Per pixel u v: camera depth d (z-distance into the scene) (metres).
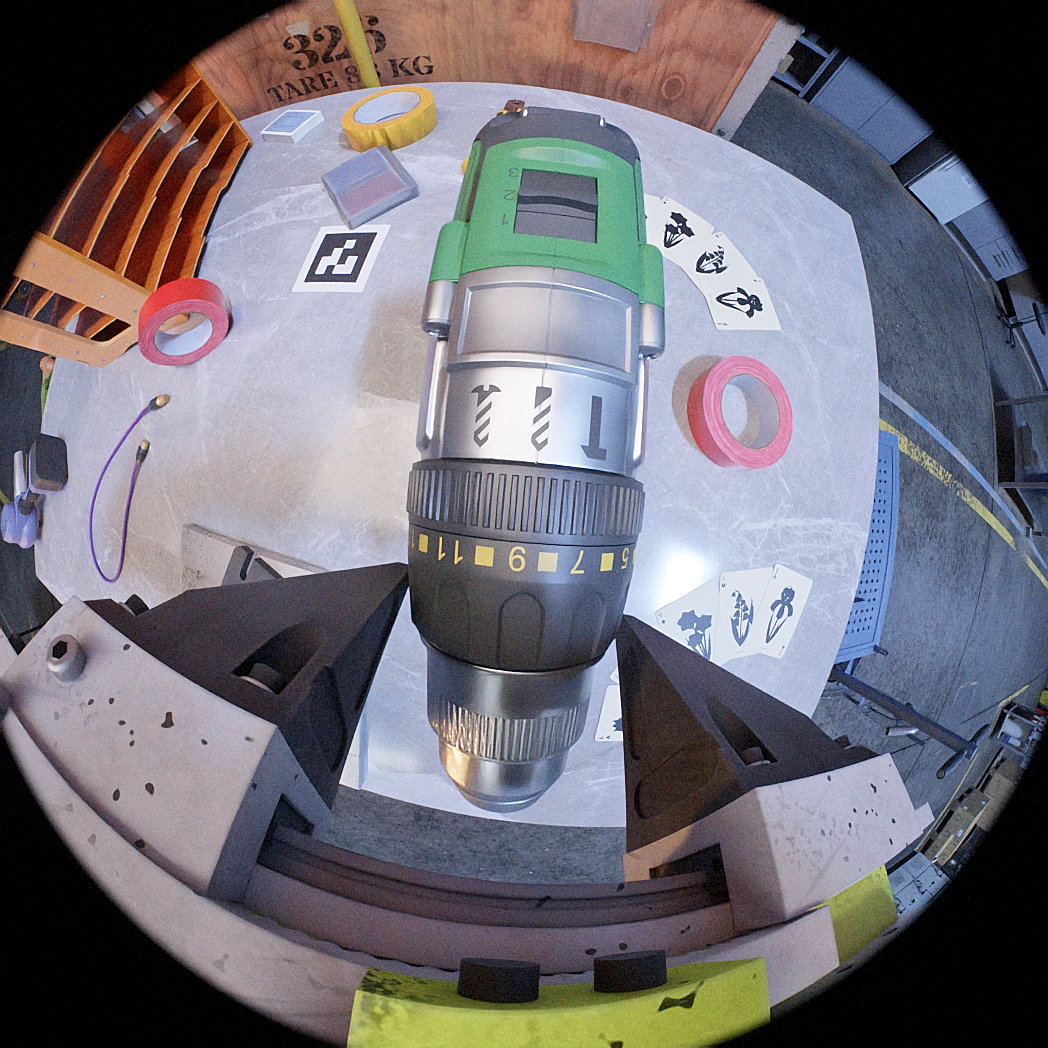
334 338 0.276
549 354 0.059
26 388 0.844
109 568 0.276
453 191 0.270
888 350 1.021
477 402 0.064
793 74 0.793
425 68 0.287
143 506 0.275
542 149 0.056
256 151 0.250
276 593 0.056
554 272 0.058
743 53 0.155
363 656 0.060
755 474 0.293
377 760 0.298
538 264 0.058
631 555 0.077
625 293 0.061
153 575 0.280
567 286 0.058
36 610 0.942
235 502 0.280
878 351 1.020
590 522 0.066
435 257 0.064
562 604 0.066
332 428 0.280
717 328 0.284
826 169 0.958
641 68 0.253
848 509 0.299
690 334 0.285
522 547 0.064
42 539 0.265
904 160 0.794
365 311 0.275
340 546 0.286
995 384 1.068
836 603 0.304
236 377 0.274
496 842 1.076
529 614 0.066
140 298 0.188
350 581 0.072
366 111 0.231
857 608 0.844
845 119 0.834
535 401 0.062
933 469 1.060
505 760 0.073
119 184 0.093
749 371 0.259
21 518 0.204
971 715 1.233
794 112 0.924
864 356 0.291
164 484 0.276
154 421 0.271
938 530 1.079
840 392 0.292
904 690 1.124
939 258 1.002
